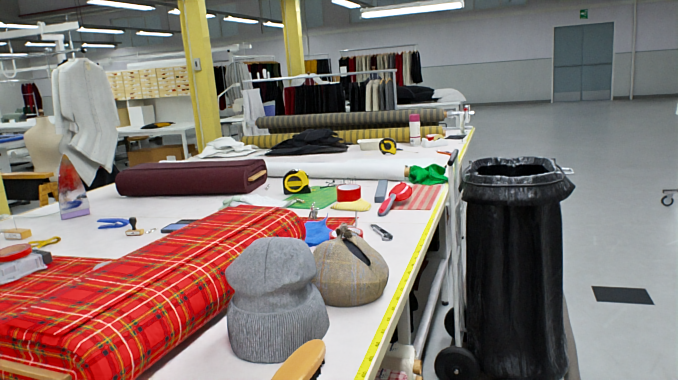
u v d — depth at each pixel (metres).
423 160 2.747
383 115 3.718
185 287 1.005
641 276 3.167
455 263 2.166
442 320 2.829
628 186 5.226
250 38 16.830
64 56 4.656
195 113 6.763
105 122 4.498
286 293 0.944
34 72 20.011
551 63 14.215
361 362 0.918
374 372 0.913
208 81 6.549
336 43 15.976
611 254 3.543
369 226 1.694
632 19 13.353
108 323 0.851
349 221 1.761
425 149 3.094
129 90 8.147
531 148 7.745
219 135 6.800
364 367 0.901
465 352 2.170
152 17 17.902
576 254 3.593
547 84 14.378
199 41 6.534
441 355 2.202
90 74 4.319
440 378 2.230
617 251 3.586
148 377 0.922
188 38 6.542
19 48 19.507
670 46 13.233
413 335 2.130
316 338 0.979
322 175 2.462
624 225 4.096
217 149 3.433
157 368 0.949
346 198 1.995
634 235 3.862
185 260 1.096
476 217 2.079
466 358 2.167
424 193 2.046
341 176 2.419
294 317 0.939
